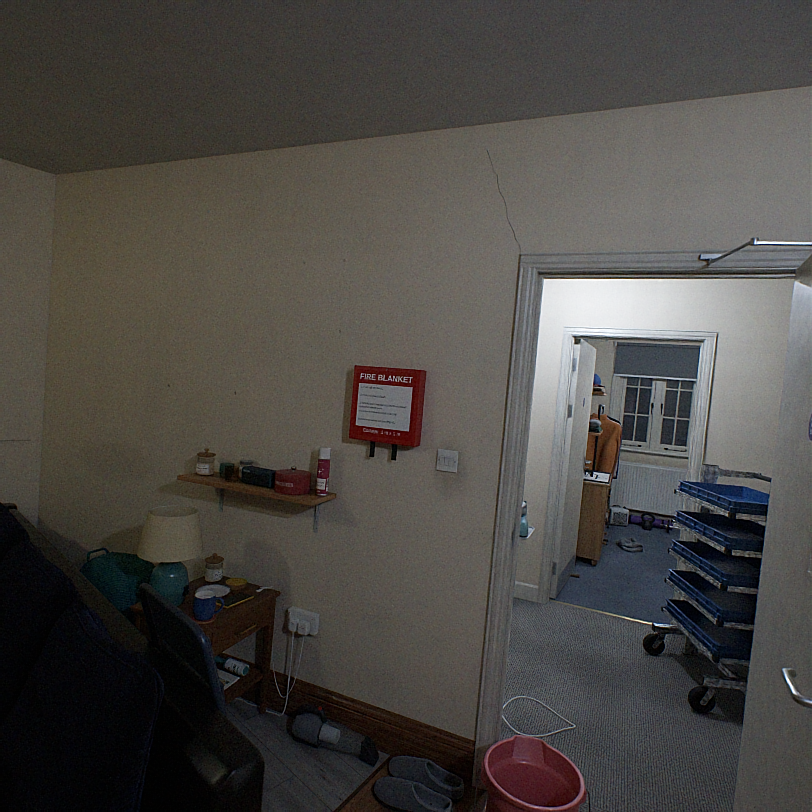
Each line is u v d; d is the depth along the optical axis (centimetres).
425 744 212.5
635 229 182.5
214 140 237.4
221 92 195.8
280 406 241.1
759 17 136.5
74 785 114.9
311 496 219.7
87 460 291.9
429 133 211.8
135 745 116.6
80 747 118.1
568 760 180.3
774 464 165.4
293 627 232.3
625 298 369.6
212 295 256.2
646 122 180.9
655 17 139.6
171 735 123.3
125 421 280.1
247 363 248.3
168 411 268.1
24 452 301.4
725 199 171.9
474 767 205.0
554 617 369.8
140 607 210.9
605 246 186.3
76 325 294.5
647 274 185.6
